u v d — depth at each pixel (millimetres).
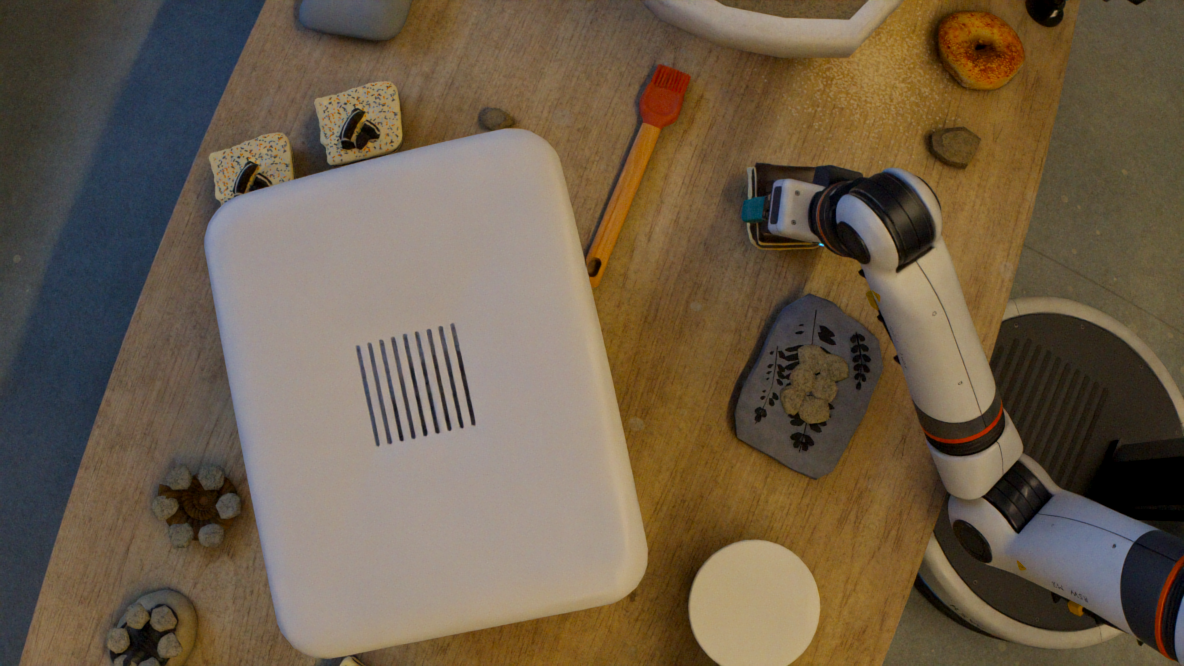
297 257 740
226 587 1108
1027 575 892
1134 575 765
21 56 1869
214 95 1832
